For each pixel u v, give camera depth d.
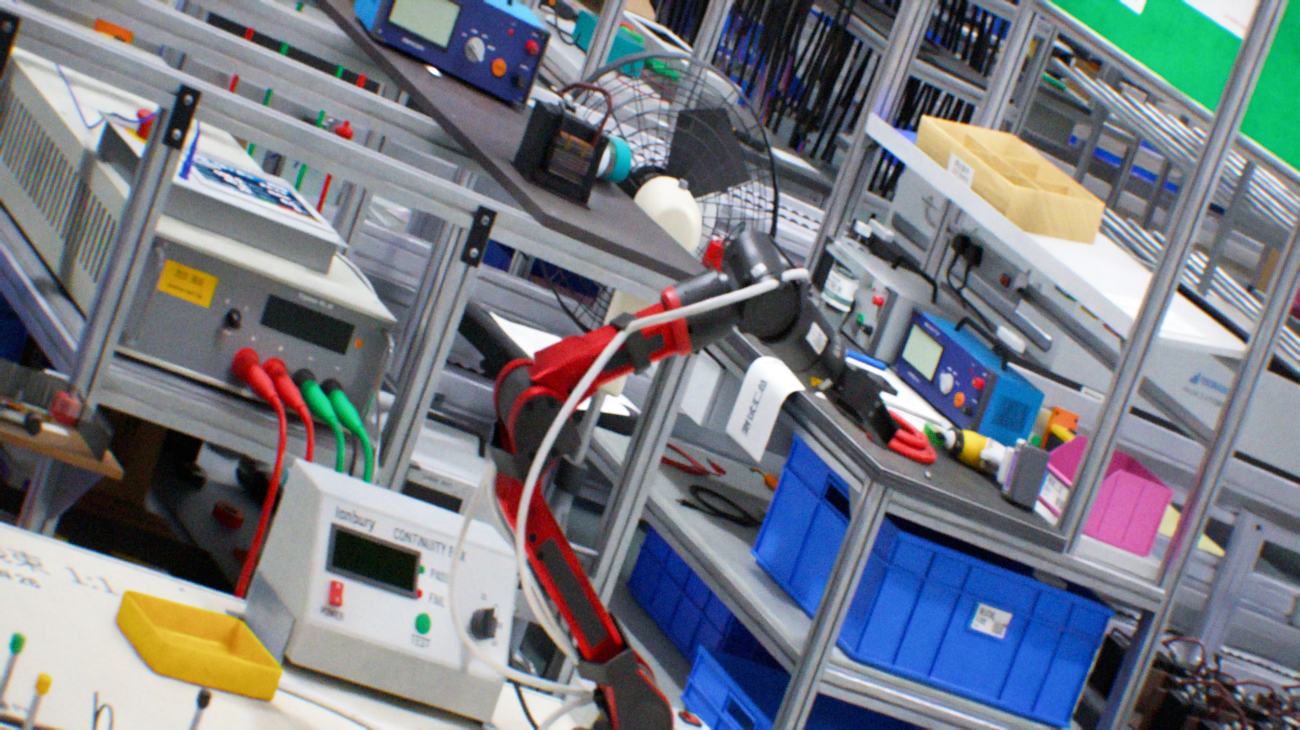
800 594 6.977
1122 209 18.235
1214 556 9.052
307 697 3.603
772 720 7.270
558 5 9.695
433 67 6.116
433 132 5.767
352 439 5.507
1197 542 7.097
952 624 6.916
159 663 3.451
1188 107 7.345
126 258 5.139
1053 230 7.343
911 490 6.678
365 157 5.281
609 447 7.389
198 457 6.386
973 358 7.320
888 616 6.826
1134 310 7.024
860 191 10.989
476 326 6.859
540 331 7.104
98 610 3.530
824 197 9.529
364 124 5.700
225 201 5.359
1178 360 8.792
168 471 6.226
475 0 6.076
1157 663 7.651
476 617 3.752
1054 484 7.051
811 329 3.549
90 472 5.112
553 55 9.186
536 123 5.637
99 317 5.149
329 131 6.562
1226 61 7.284
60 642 3.400
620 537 5.736
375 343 5.473
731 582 6.952
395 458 5.471
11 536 3.590
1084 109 15.538
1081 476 6.927
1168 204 19.209
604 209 5.742
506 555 3.797
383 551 3.697
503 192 7.661
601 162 5.883
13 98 5.706
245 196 5.425
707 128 6.312
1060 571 6.941
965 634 6.941
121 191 5.321
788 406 6.919
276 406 5.255
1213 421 8.914
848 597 6.698
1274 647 10.137
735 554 7.091
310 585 3.641
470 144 5.689
